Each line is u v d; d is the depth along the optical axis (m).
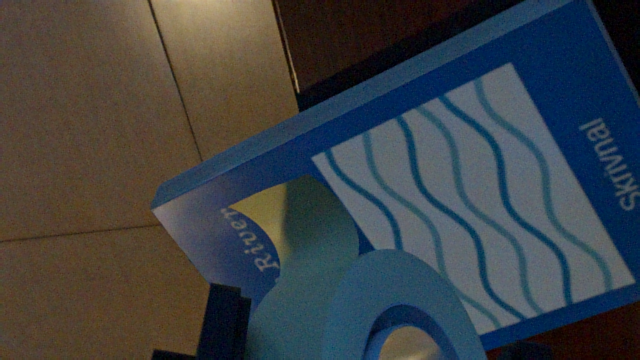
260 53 1.239
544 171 0.399
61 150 1.368
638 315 0.466
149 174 1.373
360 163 0.408
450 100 0.386
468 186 0.408
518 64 0.374
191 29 1.232
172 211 0.437
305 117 0.415
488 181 0.405
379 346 0.163
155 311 1.526
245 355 0.161
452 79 0.381
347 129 0.400
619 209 0.406
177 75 1.273
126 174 1.378
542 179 0.402
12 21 1.260
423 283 0.179
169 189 0.442
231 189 0.425
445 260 0.432
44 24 1.256
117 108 1.315
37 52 1.281
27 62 1.292
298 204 0.168
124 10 1.229
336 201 0.165
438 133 0.395
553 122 0.386
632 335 0.474
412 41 0.399
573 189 0.403
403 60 0.404
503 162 0.399
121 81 1.290
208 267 0.453
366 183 0.414
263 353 0.158
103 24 1.245
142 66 1.272
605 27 0.385
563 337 0.480
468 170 0.404
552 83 0.377
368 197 0.418
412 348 0.180
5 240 1.478
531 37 0.367
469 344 0.186
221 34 1.231
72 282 1.511
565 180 0.401
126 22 1.239
